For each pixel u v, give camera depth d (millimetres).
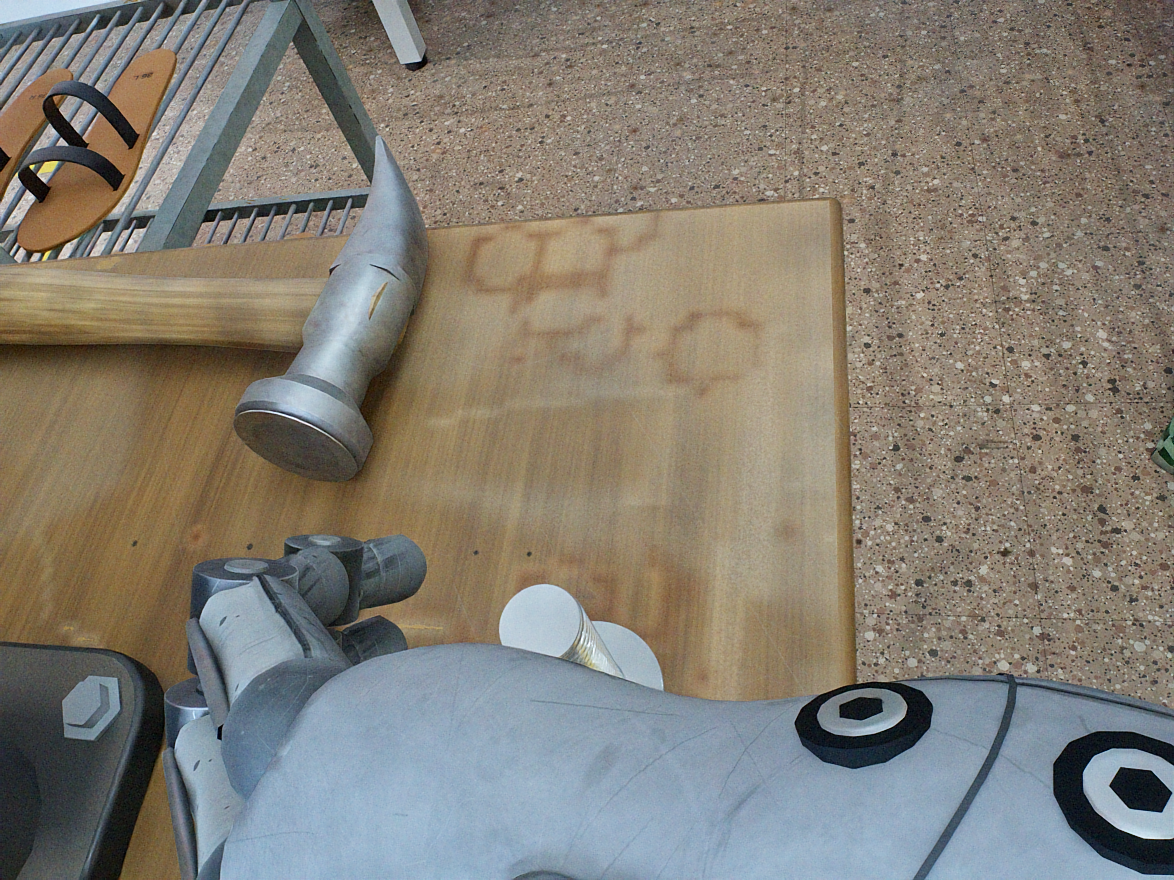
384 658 74
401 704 67
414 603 229
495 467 247
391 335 258
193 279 284
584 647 158
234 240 1737
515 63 1846
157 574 253
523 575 227
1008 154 1411
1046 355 1202
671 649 208
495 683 66
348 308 250
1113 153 1365
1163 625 985
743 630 206
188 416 284
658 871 52
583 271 279
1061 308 1236
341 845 62
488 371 266
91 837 201
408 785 62
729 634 206
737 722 58
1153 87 1421
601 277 276
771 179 1497
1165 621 986
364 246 263
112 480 277
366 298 253
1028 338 1222
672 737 58
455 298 285
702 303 262
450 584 230
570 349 263
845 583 207
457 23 1982
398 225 268
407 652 74
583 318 269
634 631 212
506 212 1601
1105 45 1496
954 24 1610
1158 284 1222
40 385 309
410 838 59
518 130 1722
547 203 1589
